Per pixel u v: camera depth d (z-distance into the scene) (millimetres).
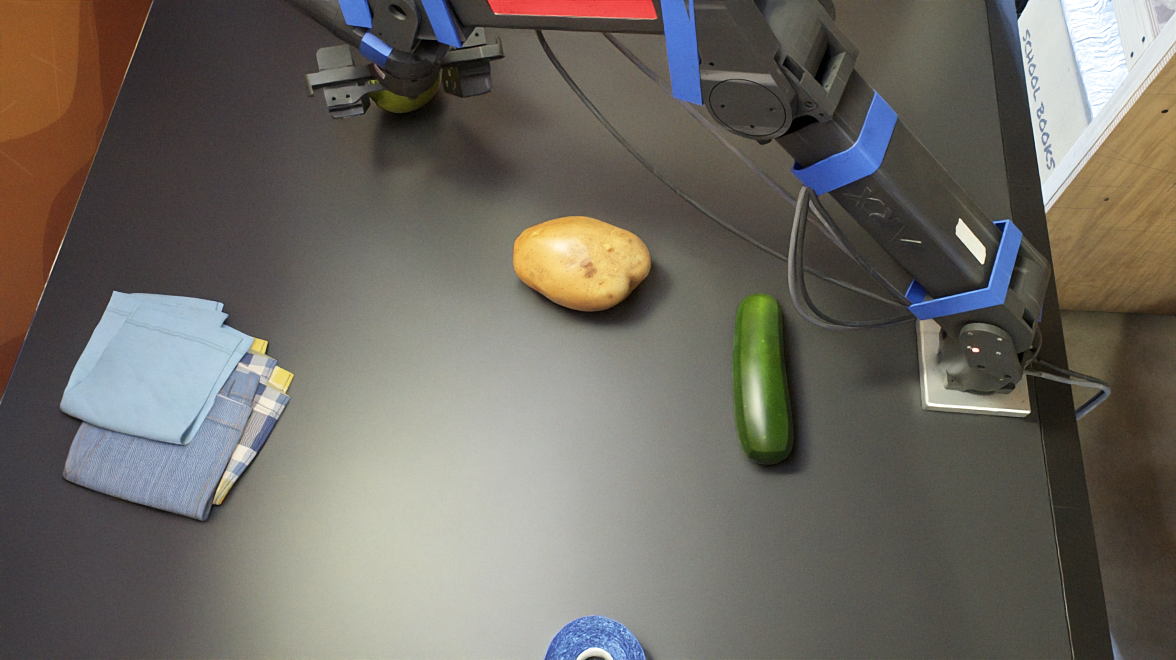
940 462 761
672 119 914
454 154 899
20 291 810
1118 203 1430
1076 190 1406
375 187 884
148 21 977
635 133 907
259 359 801
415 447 772
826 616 710
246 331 820
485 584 723
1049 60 1630
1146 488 1600
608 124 672
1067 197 1424
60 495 759
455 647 703
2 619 718
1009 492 749
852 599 715
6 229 787
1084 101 1509
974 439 769
